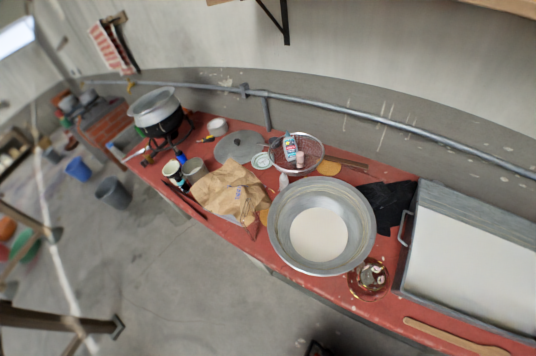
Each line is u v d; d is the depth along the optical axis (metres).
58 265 1.358
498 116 0.343
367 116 0.568
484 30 0.252
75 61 1.848
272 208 0.509
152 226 1.536
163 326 1.030
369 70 0.485
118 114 1.767
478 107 0.366
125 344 0.950
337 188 0.543
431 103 0.443
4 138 2.593
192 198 0.714
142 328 1.021
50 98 3.518
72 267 1.338
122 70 1.195
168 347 0.946
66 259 1.396
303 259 0.497
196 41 0.724
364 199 0.486
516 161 0.372
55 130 3.905
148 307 1.112
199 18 0.622
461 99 0.383
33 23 1.775
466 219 0.463
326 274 0.387
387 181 0.646
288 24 0.499
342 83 0.563
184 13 0.630
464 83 0.354
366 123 0.622
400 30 0.362
